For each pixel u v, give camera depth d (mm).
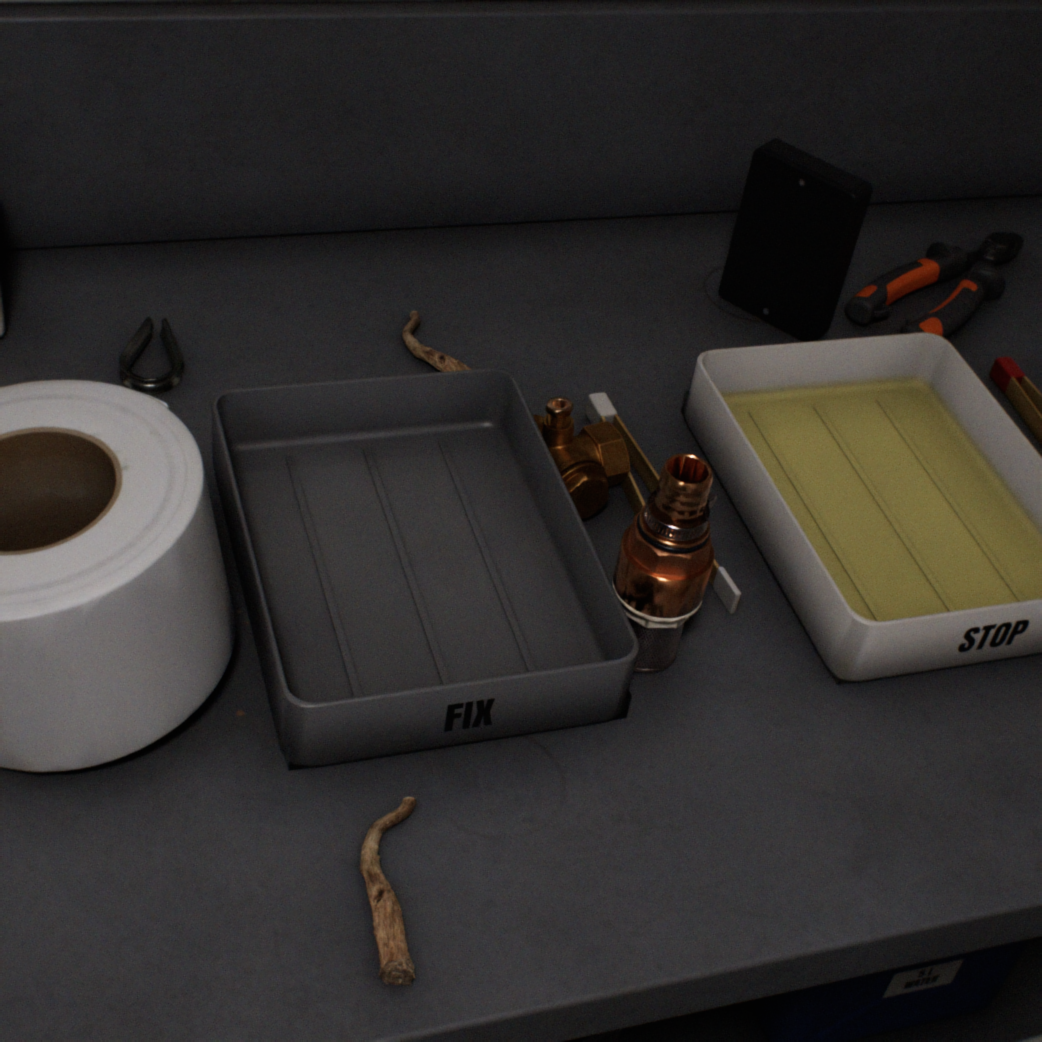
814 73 1109
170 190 1022
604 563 873
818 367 990
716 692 813
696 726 794
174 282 1017
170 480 695
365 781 741
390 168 1060
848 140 1159
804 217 1011
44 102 957
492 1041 671
